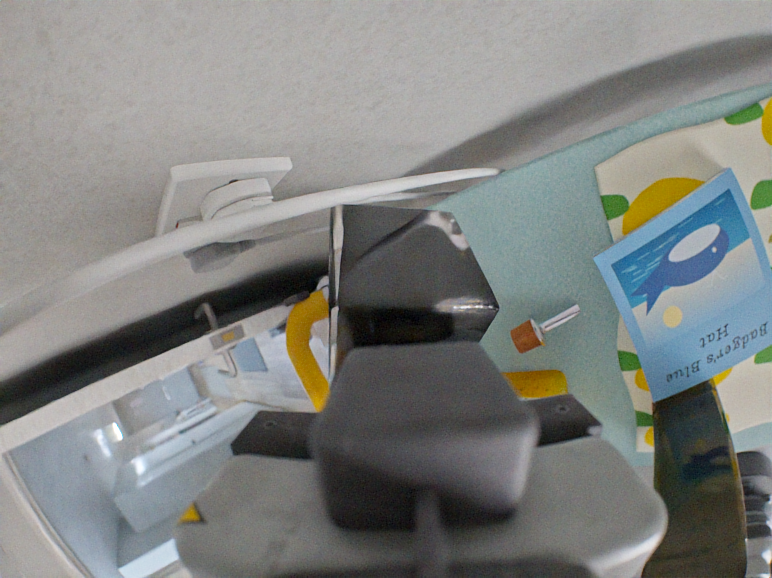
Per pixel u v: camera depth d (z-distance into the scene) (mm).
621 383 228
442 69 139
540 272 258
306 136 172
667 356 178
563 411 67
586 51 129
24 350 229
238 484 50
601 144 184
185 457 2350
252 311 1447
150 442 4593
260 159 174
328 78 121
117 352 835
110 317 361
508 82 169
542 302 265
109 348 651
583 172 203
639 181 172
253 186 178
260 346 2883
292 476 54
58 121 54
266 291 1176
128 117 80
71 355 447
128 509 1691
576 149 200
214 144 135
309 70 110
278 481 52
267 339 2714
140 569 1282
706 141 117
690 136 126
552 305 259
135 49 53
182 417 5301
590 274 227
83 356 542
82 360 589
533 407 72
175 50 64
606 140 179
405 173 336
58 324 242
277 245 456
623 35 103
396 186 145
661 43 102
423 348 65
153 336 912
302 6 70
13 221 73
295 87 119
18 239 85
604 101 229
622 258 190
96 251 164
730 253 122
